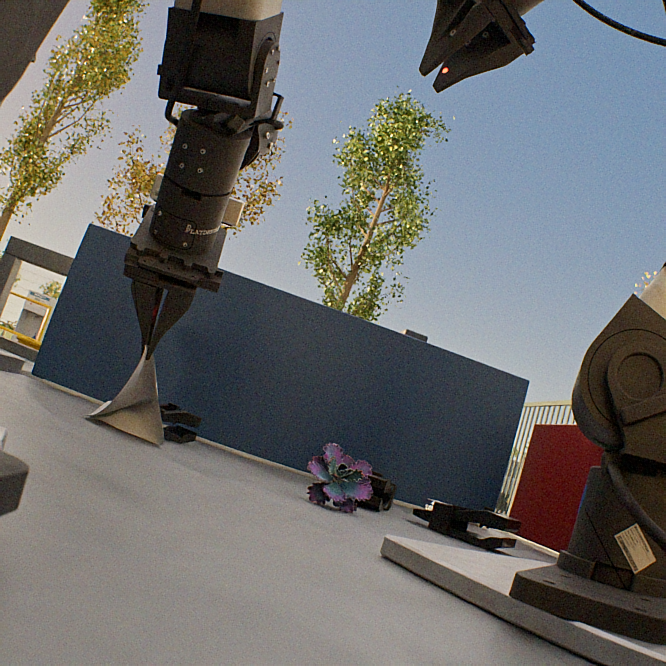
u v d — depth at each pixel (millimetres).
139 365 455
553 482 644
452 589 241
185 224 414
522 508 692
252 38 327
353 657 130
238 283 712
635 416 242
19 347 1656
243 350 702
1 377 504
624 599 199
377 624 165
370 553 291
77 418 435
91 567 129
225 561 184
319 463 473
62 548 134
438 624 183
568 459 630
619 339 266
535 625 197
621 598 200
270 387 702
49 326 661
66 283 672
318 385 713
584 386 267
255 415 694
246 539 230
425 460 725
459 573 241
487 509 489
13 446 230
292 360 712
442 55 420
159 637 105
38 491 177
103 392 664
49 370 654
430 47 436
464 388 748
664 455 236
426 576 257
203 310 700
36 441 265
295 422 702
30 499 164
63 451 270
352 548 291
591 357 269
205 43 336
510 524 467
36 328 10880
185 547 184
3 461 111
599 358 268
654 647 160
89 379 662
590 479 275
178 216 410
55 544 134
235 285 711
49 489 186
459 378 748
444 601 223
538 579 205
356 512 472
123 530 175
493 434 747
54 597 102
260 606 149
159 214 415
